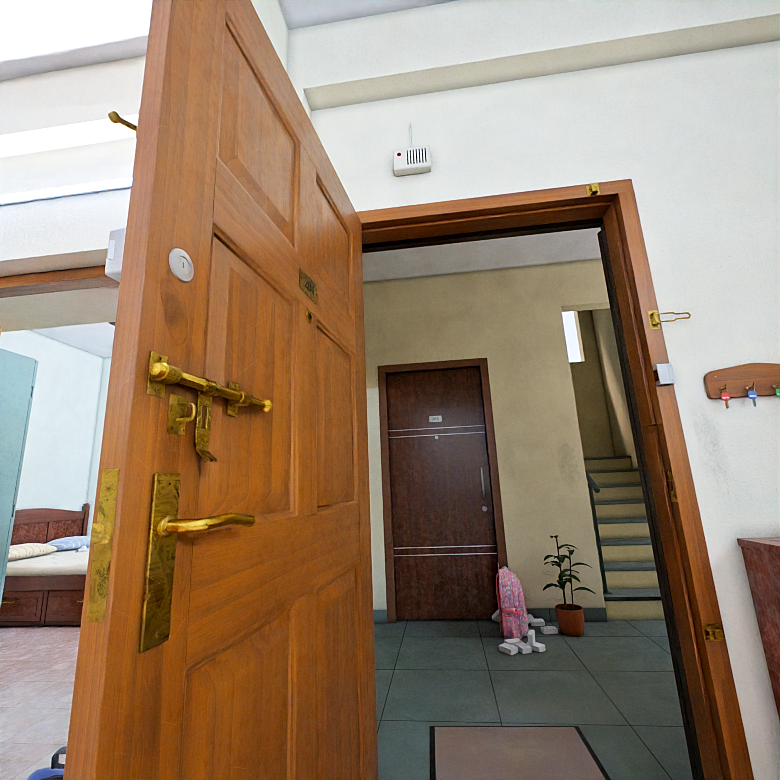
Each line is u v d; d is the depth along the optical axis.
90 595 0.454
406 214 1.669
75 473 5.381
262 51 0.936
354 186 1.735
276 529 0.800
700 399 1.380
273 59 0.990
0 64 1.916
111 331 5.036
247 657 0.684
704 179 1.547
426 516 3.578
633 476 4.887
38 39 1.819
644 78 1.673
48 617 3.693
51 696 2.372
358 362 1.448
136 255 0.546
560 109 1.691
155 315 0.548
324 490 1.059
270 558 0.769
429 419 3.757
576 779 1.524
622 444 5.397
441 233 1.757
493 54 1.658
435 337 3.881
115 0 1.689
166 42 0.623
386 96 1.797
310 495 0.965
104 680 0.432
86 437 5.587
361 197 1.719
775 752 1.153
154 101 0.601
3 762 1.787
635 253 1.513
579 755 1.656
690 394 1.387
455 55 1.681
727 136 1.573
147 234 0.549
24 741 1.937
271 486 0.804
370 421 3.784
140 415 0.509
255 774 0.671
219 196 0.718
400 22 1.755
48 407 5.073
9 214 1.941
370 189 1.722
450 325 3.889
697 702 1.266
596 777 1.530
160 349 0.551
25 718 2.143
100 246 1.833
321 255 1.201
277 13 1.691
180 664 0.534
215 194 0.706
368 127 1.792
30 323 2.685
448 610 3.395
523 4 1.694
